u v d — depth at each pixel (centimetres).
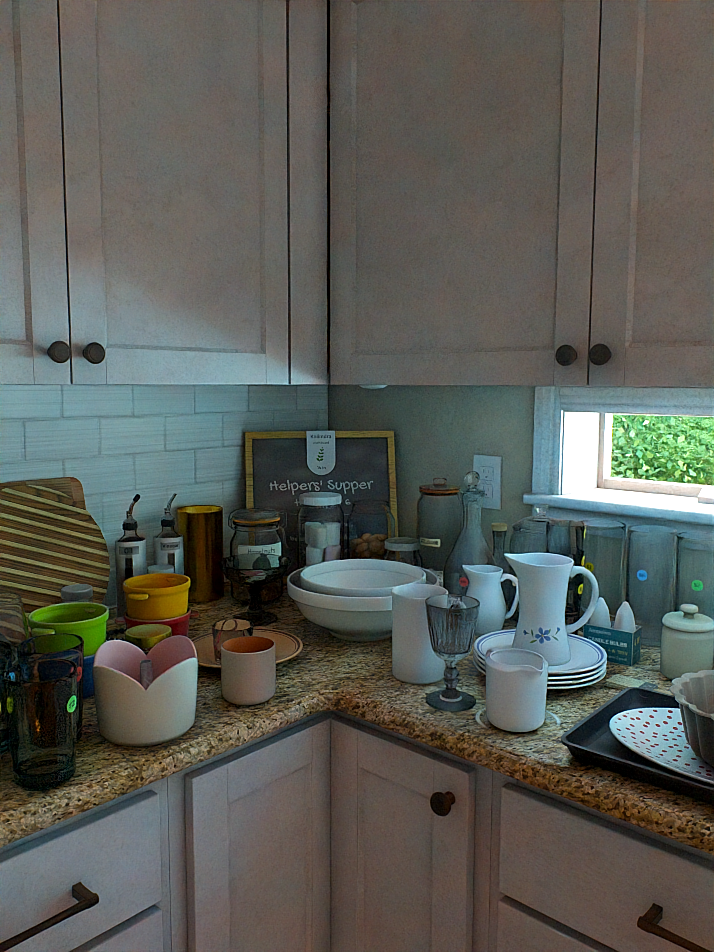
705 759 92.0
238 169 141.4
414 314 145.7
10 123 111.6
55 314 117.8
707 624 122.3
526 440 168.1
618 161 117.2
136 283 128.1
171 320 133.5
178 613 135.1
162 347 132.3
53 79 114.9
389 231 148.1
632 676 126.3
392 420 192.5
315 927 124.9
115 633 146.1
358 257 153.8
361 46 149.2
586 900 95.9
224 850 109.8
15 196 112.8
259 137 144.2
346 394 202.1
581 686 117.2
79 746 101.4
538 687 104.7
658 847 89.6
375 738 117.5
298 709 116.0
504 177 131.0
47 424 151.0
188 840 106.5
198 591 167.1
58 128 116.0
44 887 90.3
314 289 156.4
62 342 116.3
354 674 126.8
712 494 152.6
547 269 127.0
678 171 112.2
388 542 163.3
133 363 128.1
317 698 119.1
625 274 117.9
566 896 97.7
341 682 123.4
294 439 187.5
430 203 141.4
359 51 149.6
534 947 101.4
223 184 139.2
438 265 141.2
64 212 117.7
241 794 111.4
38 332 116.1
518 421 169.0
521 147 128.4
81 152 118.9
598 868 94.5
